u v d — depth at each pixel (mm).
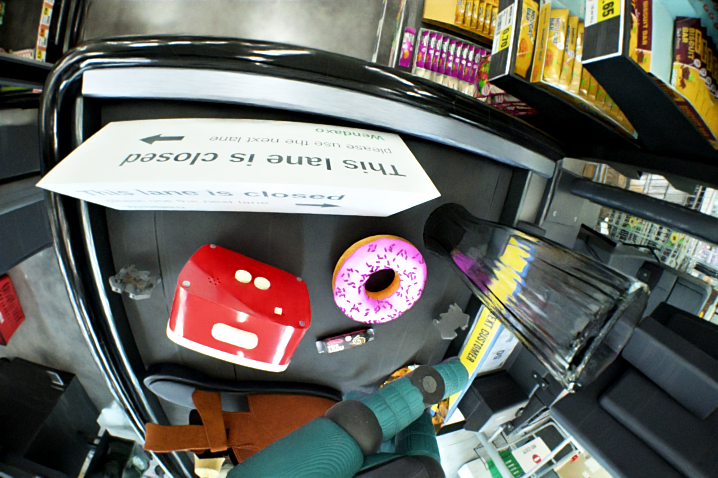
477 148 233
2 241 456
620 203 226
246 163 146
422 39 626
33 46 417
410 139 236
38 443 624
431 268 298
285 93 180
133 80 145
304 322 192
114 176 115
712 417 91
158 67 149
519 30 235
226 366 287
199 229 221
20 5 322
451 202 271
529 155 251
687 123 141
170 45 140
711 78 119
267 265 247
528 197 282
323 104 190
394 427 72
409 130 214
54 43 490
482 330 328
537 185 279
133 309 231
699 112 134
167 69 150
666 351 156
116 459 969
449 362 101
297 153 165
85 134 147
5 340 697
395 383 85
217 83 165
